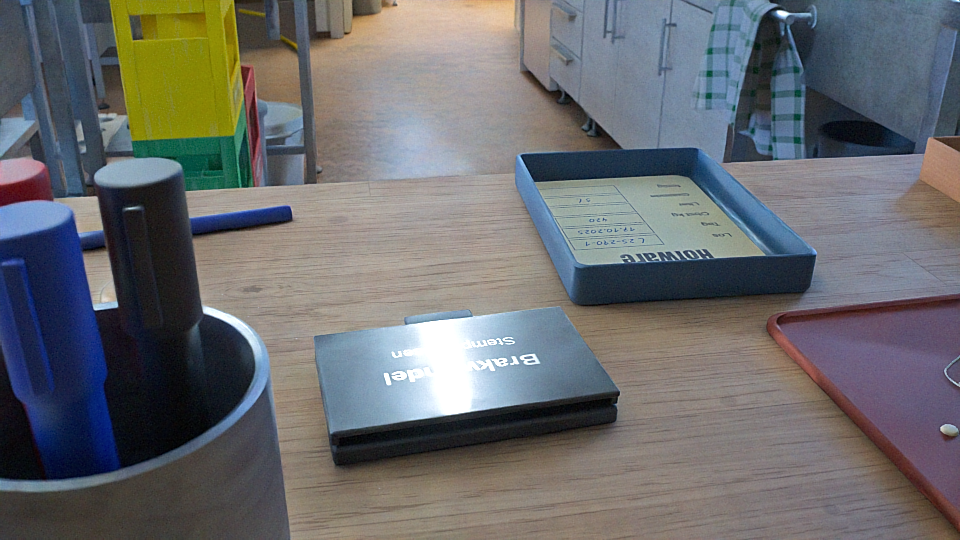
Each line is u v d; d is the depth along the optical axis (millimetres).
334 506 297
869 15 1538
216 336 225
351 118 3819
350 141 3530
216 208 535
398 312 419
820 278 454
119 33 1618
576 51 3569
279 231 504
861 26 1564
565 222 503
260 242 490
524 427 329
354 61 4794
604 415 336
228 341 222
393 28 5632
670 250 470
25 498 162
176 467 171
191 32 1918
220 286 442
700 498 301
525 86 4324
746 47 1756
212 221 499
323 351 358
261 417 193
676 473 313
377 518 292
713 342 395
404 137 3579
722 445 328
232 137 1742
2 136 2782
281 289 440
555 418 331
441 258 473
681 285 426
